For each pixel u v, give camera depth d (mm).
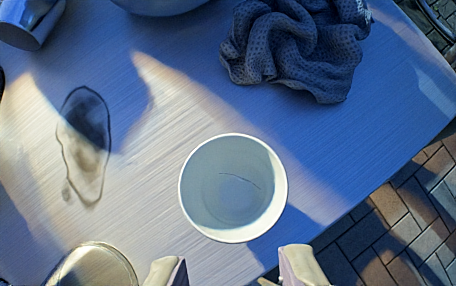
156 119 300
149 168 290
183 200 221
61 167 299
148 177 289
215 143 231
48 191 295
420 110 278
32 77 328
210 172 256
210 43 313
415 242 1027
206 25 319
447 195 1048
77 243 281
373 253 1037
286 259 109
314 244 1067
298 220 268
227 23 317
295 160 280
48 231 286
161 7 275
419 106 279
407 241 1031
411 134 274
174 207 280
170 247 273
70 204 290
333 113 286
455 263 982
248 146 234
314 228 265
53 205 291
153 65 314
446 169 1072
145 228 278
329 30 277
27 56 336
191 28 320
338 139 280
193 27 320
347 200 267
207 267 266
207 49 312
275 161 223
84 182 294
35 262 280
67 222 286
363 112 283
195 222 218
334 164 275
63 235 284
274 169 229
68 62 326
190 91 303
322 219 266
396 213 1059
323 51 294
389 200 1072
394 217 1057
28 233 287
